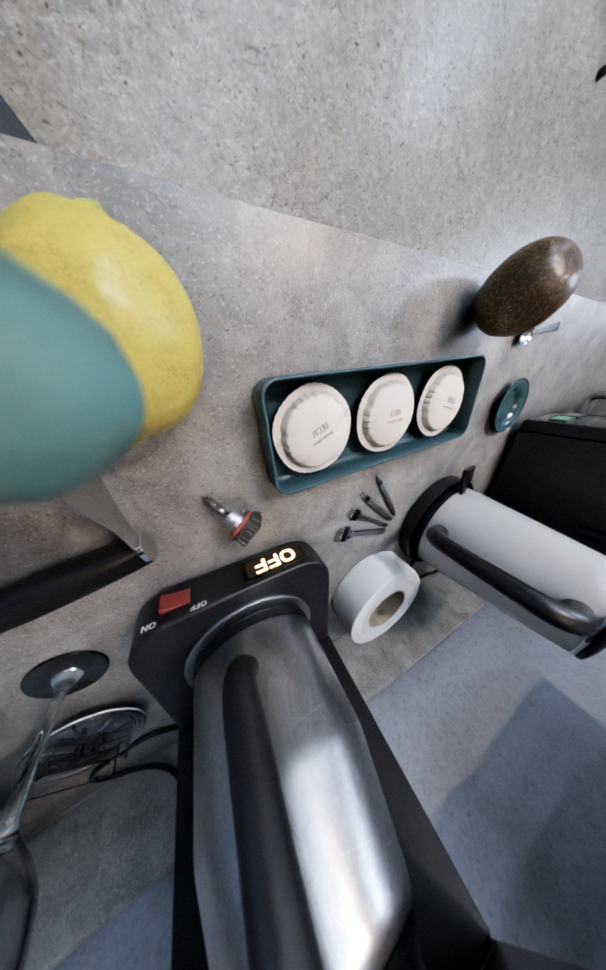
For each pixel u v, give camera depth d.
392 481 0.305
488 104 0.988
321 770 0.121
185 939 0.142
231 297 0.142
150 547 0.169
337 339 0.186
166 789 0.277
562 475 0.363
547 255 0.170
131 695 0.240
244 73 0.645
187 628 0.179
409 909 0.103
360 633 0.338
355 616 0.310
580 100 1.196
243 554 0.233
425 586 0.521
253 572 0.208
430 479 0.350
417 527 0.352
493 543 0.277
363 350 0.202
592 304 0.366
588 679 0.376
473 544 0.290
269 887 0.071
